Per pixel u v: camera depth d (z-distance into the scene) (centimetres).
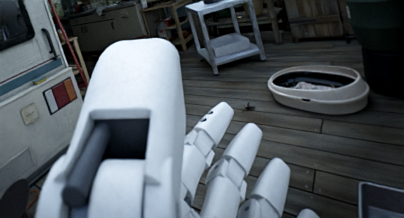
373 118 152.8
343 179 122.4
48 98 200.0
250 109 194.2
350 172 124.7
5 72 187.8
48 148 195.8
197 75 280.1
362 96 158.4
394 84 163.1
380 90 170.2
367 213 93.5
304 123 164.2
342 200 113.6
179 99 5.2
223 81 249.7
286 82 208.4
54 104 202.9
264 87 218.2
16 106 183.3
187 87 259.3
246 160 13.7
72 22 517.1
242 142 14.4
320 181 124.5
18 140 181.1
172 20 389.9
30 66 201.8
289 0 279.0
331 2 256.6
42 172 190.1
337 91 160.2
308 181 126.1
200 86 253.5
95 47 493.0
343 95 159.3
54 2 2126.8
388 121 147.8
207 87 247.5
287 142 153.1
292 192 123.1
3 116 176.3
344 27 255.7
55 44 220.1
